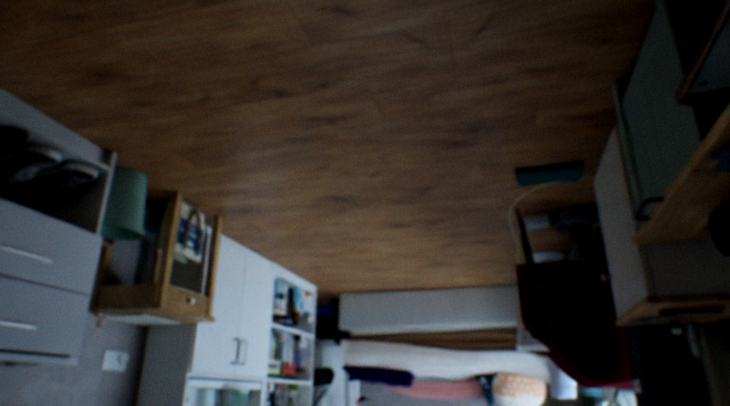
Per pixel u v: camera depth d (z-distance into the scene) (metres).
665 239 1.253
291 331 3.526
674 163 1.031
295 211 2.423
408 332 4.100
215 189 2.170
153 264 2.492
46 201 1.833
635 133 1.289
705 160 0.836
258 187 2.146
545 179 2.002
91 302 2.101
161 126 1.664
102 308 2.058
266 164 1.933
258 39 1.255
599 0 1.125
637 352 1.702
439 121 1.624
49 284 1.503
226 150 1.824
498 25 1.203
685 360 1.609
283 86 1.445
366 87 1.448
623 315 1.535
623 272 1.509
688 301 1.238
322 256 3.200
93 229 1.725
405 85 1.437
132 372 2.385
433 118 1.607
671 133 1.032
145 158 1.889
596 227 2.625
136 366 2.414
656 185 1.160
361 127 1.663
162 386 2.355
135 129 1.683
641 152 1.253
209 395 2.915
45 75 1.401
